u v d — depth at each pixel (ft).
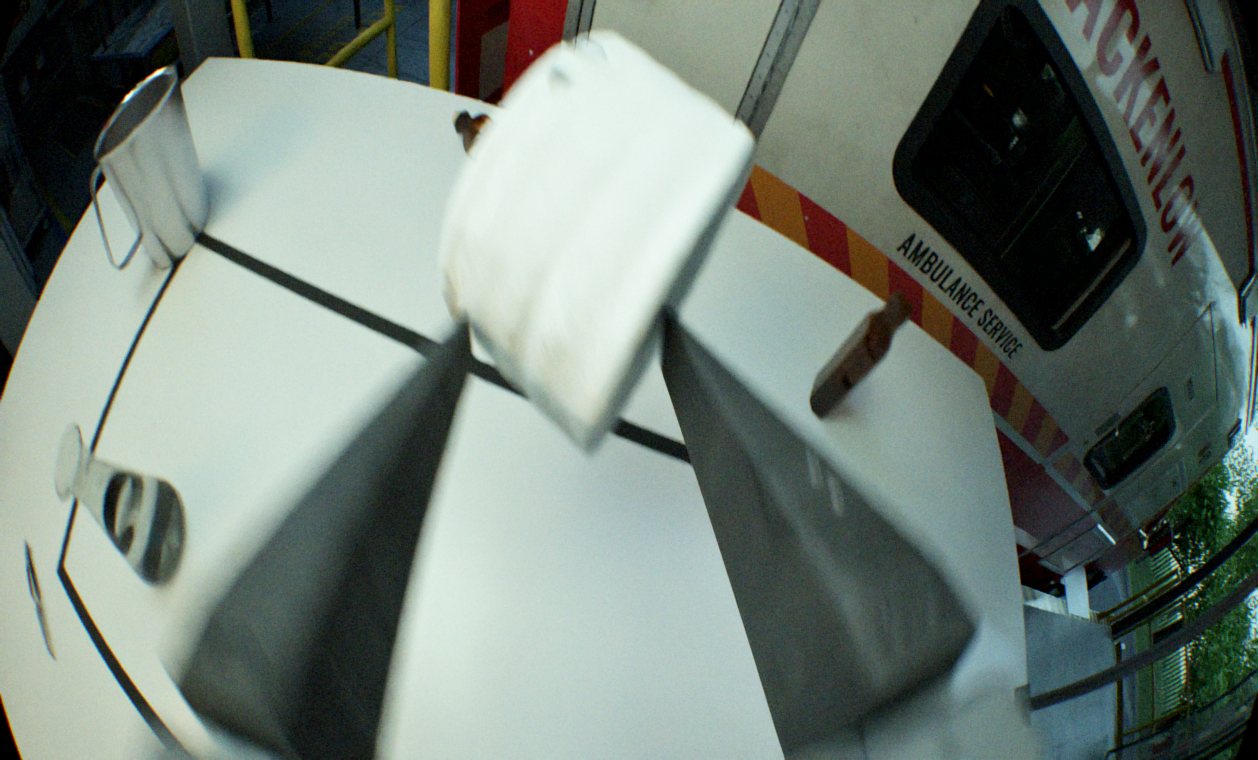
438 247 1.386
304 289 1.152
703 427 0.332
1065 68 1.258
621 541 1.152
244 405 0.929
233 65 1.523
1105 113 1.214
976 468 1.815
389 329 1.201
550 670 0.952
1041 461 3.656
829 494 0.209
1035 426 3.331
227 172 1.222
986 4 1.359
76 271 0.664
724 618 1.133
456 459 1.108
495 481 1.118
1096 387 2.594
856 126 2.261
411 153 1.548
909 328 2.101
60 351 0.528
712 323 1.601
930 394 1.914
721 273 1.741
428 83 6.220
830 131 2.350
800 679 0.173
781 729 0.185
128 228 0.900
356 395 1.082
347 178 1.400
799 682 0.173
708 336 1.566
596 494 1.190
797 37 2.008
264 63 1.589
